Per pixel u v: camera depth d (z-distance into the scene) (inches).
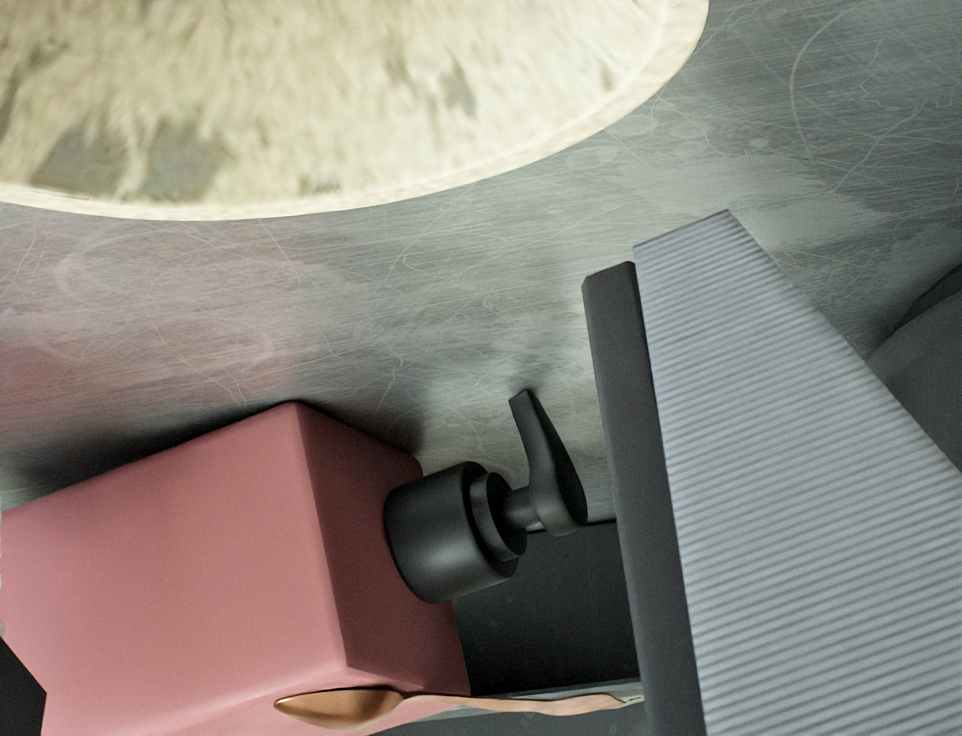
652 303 2.46
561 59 9.72
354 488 22.39
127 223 17.37
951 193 18.19
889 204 18.33
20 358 20.37
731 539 2.04
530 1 9.69
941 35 15.20
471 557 22.04
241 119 10.41
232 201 10.52
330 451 22.34
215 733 22.40
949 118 16.64
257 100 10.39
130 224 17.39
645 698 2.03
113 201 10.34
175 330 19.97
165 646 22.08
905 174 17.70
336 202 10.59
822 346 2.24
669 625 2.08
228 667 21.70
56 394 21.52
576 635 27.87
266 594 21.72
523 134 10.08
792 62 15.46
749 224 18.54
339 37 10.29
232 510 22.15
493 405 23.12
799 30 14.96
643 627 2.10
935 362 18.58
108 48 10.12
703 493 2.12
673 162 17.08
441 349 21.15
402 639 22.28
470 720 33.30
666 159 17.01
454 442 24.40
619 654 27.58
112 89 10.17
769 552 2.00
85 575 22.74
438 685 22.97
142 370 21.02
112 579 22.57
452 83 10.16
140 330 19.89
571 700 23.67
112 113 10.20
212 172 10.46
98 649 22.43
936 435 18.12
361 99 10.35
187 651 21.95
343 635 21.31
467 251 18.62
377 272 18.94
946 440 17.95
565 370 22.13
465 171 10.34
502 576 22.33
